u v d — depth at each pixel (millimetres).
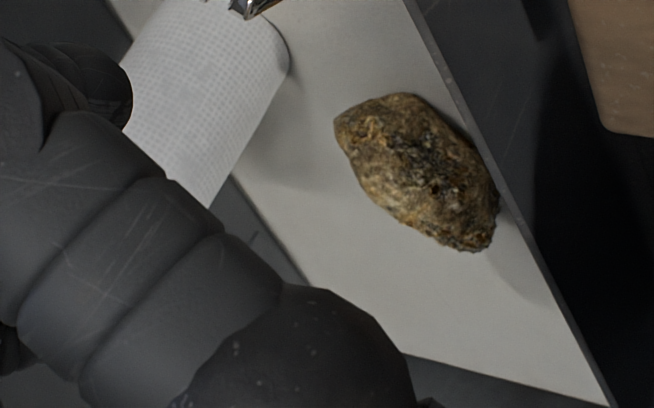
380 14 314
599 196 308
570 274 303
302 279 488
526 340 445
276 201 443
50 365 91
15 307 90
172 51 327
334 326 87
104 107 143
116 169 89
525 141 271
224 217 437
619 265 326
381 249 436
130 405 87
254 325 86
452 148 332
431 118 334
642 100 242
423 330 483
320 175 408
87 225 88
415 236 414
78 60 143
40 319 88
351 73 344
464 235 333
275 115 387
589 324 317
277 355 84
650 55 230
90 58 144
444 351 491
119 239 87
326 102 365
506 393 538
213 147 325
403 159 321
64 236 87
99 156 89
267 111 387
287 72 360
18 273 87
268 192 440
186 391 85
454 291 438
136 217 88
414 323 481
